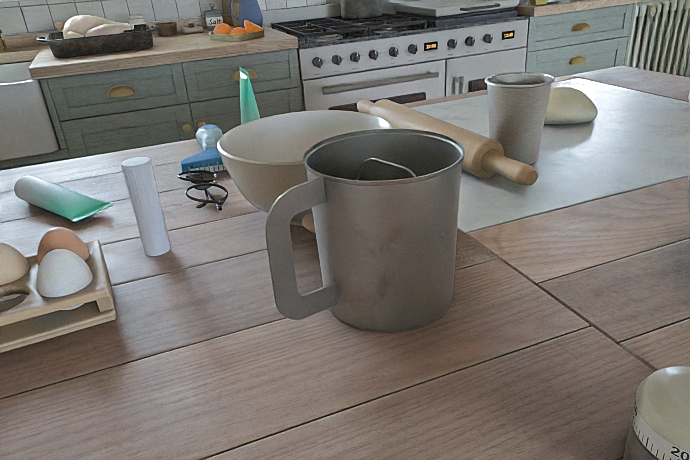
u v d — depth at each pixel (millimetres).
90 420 389
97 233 660
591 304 471
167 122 2139
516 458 337
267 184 571
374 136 500
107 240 641
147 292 534
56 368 442
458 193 435
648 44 3597
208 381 416
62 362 448
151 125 2122
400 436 357
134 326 485
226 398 398
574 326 446
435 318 462
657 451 288
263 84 2210
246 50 2111
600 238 570
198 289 533
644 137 835
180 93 2108
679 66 3671
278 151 721
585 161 764
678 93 1036
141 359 445
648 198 647
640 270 513
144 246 597
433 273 438
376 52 2297
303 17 2714
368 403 385
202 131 903
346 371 415
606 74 1213
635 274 507
